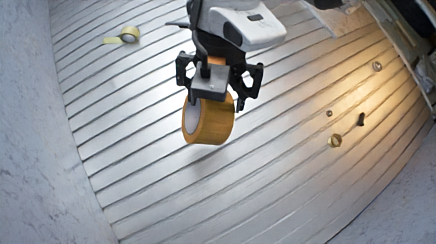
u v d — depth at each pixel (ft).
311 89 2.328
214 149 2.152
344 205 2.001
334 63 2.429
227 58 1.040
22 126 1.271
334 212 1.985
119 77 2.342
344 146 2.165
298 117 2.243
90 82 2.329
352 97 2.317
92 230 1.575
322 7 0.807
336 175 2.086
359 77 2.392
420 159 1.857
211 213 1.996
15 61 1.404
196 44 0.837
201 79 0.940
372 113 2.270
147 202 2.013
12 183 0.921
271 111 2.255
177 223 1.967
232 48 1.003
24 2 1.780
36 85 1.717
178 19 2.574
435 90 5.499
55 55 2.440
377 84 2.377
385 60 2.489
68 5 2.689
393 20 6.260
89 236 1.474
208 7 0.842
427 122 2.257
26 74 1.566
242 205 2.017
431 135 2.064
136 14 2.582
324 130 2.210
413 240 0.930
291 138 2.185
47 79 2.024
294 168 2.147
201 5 0.842
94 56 2.419
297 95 2.306
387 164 2.108
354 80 2.377
